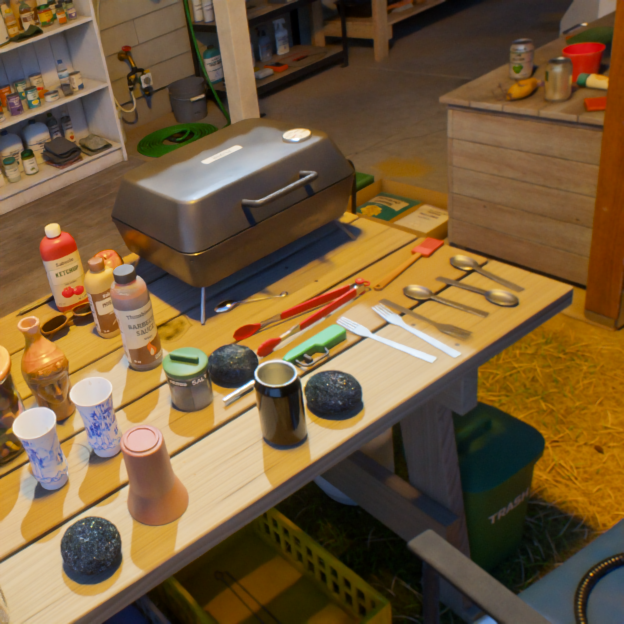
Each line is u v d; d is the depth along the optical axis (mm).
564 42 2488
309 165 1331
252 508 965
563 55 2171
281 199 1310
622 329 2059
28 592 925
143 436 952
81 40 4025
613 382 1884
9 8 3979
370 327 1211
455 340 1131
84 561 904
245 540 1732
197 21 4494
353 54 4866
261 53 4817
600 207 1937
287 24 4958
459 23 4866
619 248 1939
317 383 1069
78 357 1352
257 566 1662
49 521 1020
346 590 1476
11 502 1071
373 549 1647
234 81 2935
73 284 1477
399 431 1925
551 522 1594
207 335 1309
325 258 1432
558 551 1533
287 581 1611
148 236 1363
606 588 1036
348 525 1719
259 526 1717
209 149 1439
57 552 969
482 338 1119
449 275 1281
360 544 1667
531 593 1054
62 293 1480
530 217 2259
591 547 1093
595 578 1042
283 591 1592
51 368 1139
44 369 1137
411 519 1398
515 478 1389
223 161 1367
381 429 1047
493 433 1461
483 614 1440
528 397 1917
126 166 4113
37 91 3868
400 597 1533
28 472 1117
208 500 980
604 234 1959
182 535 941
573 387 1904
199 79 4524
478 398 1958
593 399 1854
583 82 2114
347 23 4799
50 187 4038
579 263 2181
